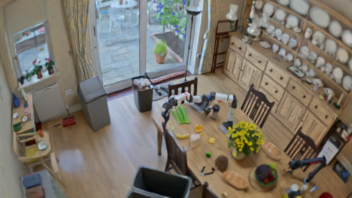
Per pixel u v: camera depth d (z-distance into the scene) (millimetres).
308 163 1858
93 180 2678
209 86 4476
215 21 3994
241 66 4323
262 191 1977
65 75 3104
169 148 2371
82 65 3057
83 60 3032
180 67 4753
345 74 2710
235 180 1987
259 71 3949
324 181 2822
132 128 3477
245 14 4085
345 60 2607
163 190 2212
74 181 2603
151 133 3440
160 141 2904
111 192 2589
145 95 3528
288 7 3310
